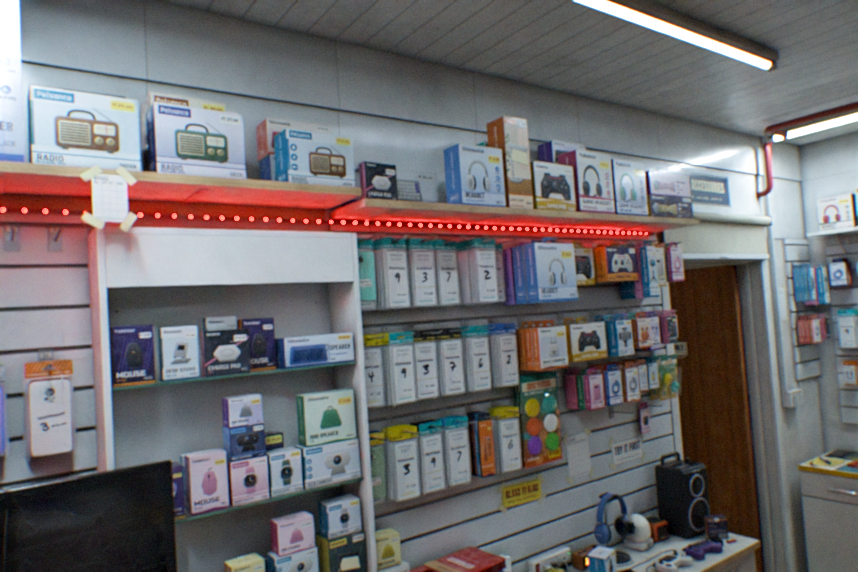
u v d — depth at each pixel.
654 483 2.747
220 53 1.762
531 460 2.261
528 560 2.279
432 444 1.994
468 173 1.998
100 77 1.587
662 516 2.661
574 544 2.429
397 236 2.060
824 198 3.631
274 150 1.726
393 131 2.099
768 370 3.432
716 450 3.643
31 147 1.302
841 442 3.680
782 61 2.414
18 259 1.444
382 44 2.032
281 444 1.712
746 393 3.518
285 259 1.656
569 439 2.456
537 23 1.956
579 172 2.298
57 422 1.389
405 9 1.811
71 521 1.285
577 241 2.425
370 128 2.047
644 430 2.697
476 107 2.309
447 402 2.126
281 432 1.715
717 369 3.624
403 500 1.910
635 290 2.619
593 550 2.242
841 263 3.548
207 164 1.506
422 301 1.997
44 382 1.380
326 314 1.900
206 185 1.497
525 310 2.372
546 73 2.378
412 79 2.147
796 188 3.790
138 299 1.596
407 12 1.830
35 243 1.466
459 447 2.058
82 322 1.510
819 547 3.354
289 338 1.665
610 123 2.764
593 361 2.574
